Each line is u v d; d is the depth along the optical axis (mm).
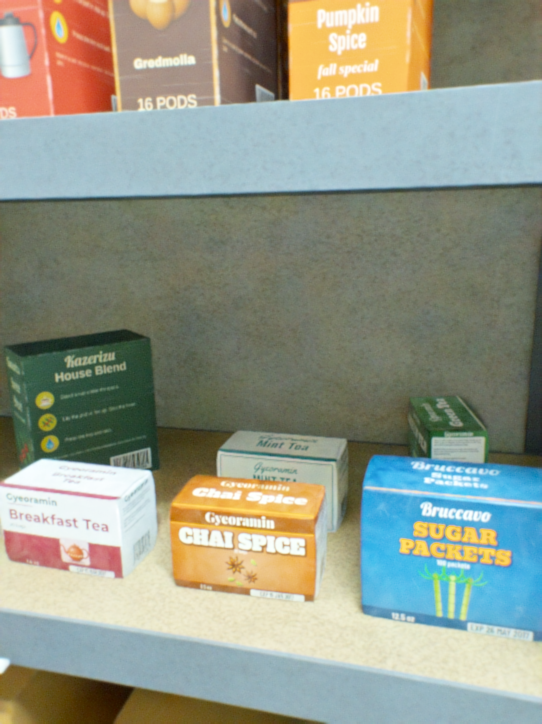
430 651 474
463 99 350
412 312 838
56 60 461
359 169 373
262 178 390
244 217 867
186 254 902
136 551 587
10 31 452
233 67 449
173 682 505
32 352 702
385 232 822
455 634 491
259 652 476
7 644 542
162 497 729
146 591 555
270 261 872
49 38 452
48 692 669
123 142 407
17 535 595
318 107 371
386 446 861
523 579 470
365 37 393
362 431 897
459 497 471
